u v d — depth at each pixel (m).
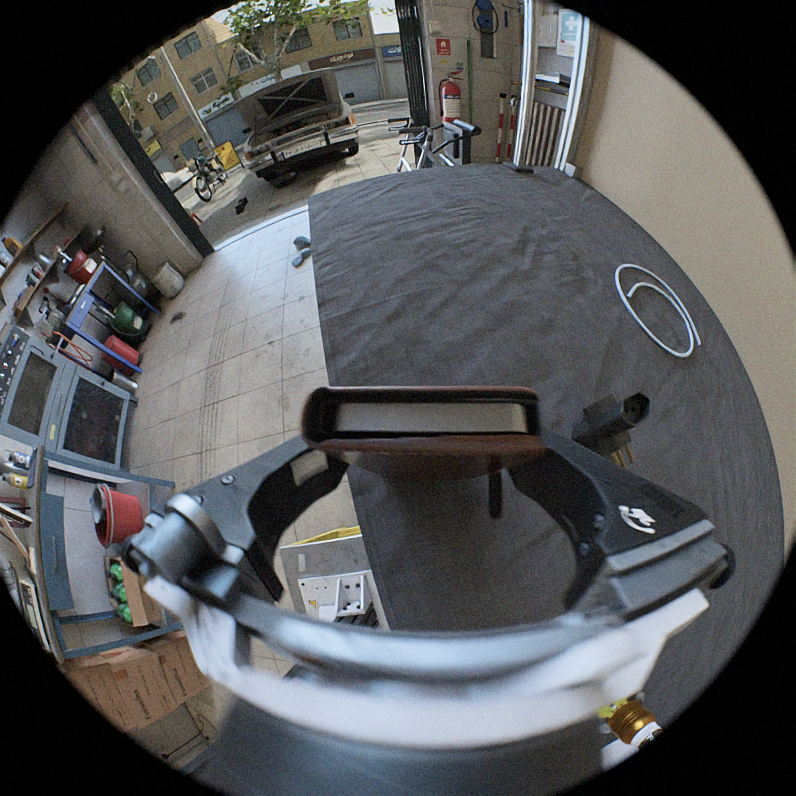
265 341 1.357
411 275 0.296
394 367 0.250
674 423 0.178
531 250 0.294
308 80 1.360
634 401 0.141
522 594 0.156
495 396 0.072
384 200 0.389
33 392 0.568
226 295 1.626
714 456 0.146
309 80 1.369
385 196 0.396
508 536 0.178
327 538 0.716
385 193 0.402
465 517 0.190
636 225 0.315
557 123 0.650
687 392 0.185
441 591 0.169
